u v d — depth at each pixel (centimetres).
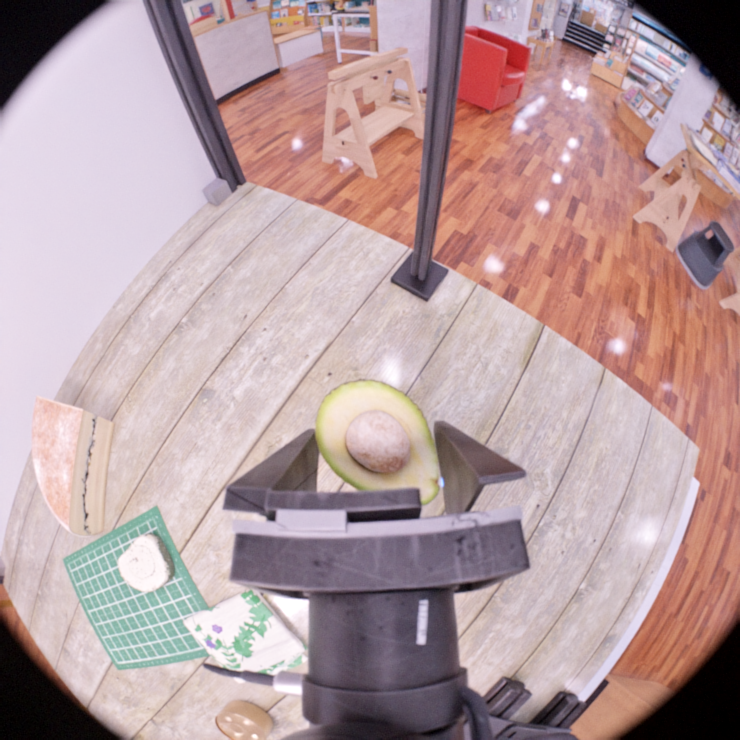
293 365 40.3
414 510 9.8
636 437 34.3
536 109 225.0
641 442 34.0
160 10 15.6
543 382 38.1
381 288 43.7
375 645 7.1
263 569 8.6
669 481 31.3
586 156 194.4
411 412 19.6
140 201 40.1
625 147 210.3
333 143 167.5
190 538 32.8
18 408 32.2
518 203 168.2
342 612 8.1
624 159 199.5
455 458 14.2
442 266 43.3
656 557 27.4
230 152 46.3
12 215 19.7
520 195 171.0
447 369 39.3
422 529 9.5
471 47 160.5
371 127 170.1
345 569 8.6
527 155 189.0
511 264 151.4
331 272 45.0
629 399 36.3
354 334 41.4
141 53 21.0
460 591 12.7
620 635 23.7
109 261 41.0
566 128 212.5
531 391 37.7
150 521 33.2
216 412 38.6
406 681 6.1
